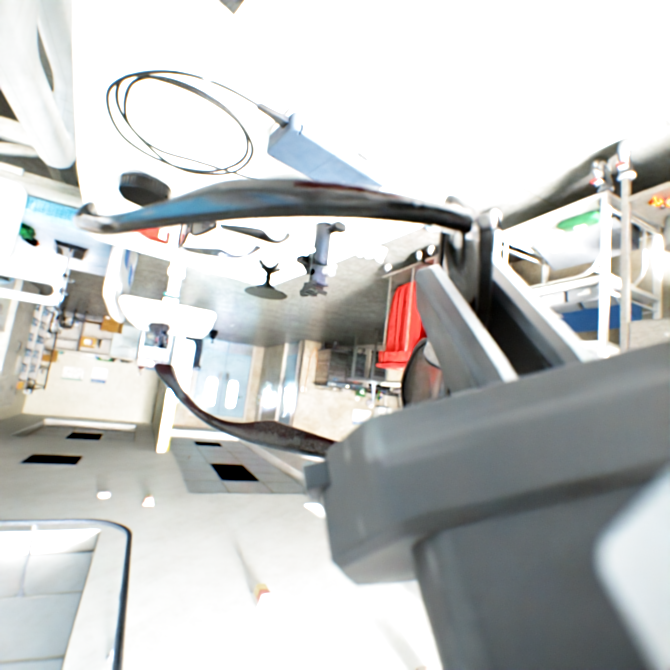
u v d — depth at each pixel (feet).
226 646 5.852
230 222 2.017
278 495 14.709
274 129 1.199
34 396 28.648
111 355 29.481
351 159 1.219
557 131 1.107
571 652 0.176
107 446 19.905
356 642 6.338
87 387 30.167
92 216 0.415
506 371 0.309
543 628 0.184
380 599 7.826
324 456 0.669
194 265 2.839
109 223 0.383
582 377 0.252
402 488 0.231
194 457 22.425
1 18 1.118
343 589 8.050
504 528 0.213
